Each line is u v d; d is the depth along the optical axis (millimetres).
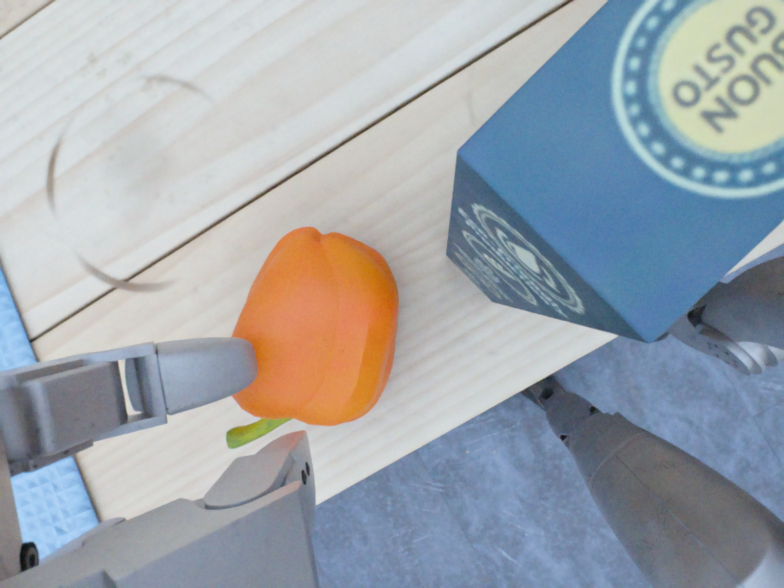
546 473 980
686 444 954
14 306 273
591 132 61
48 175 273
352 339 189
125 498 270
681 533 329
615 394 966
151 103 268
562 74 62
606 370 968
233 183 263
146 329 268
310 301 185
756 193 59
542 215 62
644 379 961
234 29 263
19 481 270
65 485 267
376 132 256
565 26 246
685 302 60
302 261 191
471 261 165
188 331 266
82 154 272
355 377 191
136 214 269
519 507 985
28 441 125
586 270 61
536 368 248
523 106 62
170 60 266
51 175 273
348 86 257
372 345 192
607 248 61
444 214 252
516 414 985
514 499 986
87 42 271
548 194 62
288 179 266
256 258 262
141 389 162
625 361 964
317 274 188
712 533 315
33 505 269
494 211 72
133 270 269
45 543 267
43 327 275
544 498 981
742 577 286
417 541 1006
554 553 979
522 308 152
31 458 125
